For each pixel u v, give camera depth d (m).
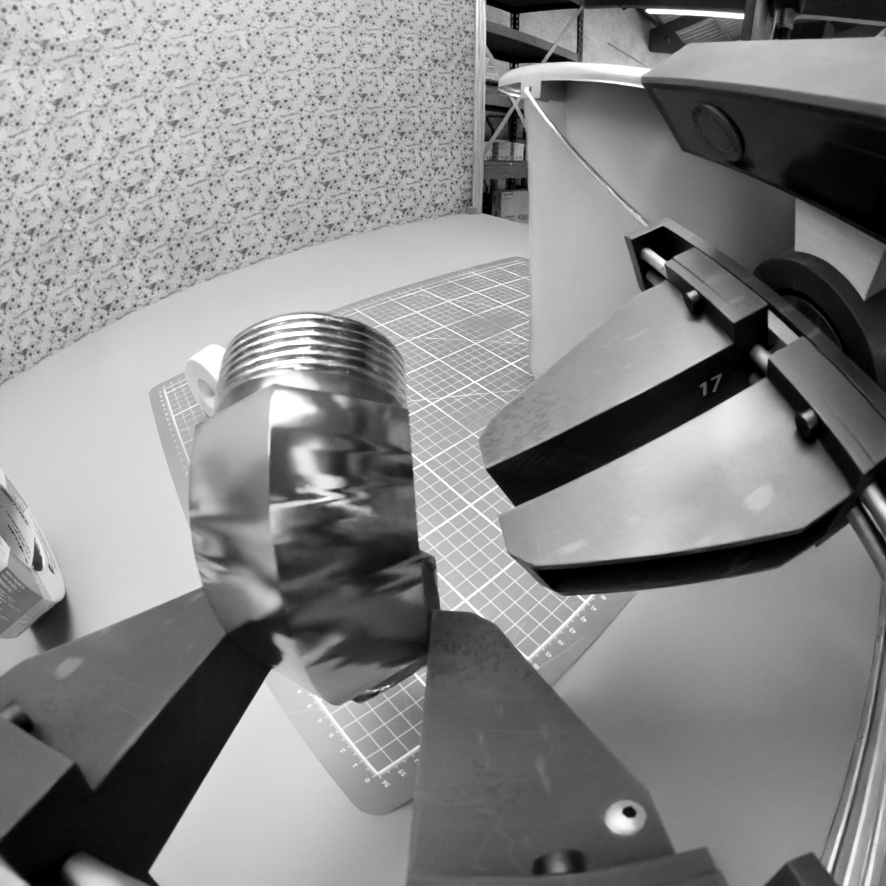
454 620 0.091
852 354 0.059
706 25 4.350
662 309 0.102
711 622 0.203
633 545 0.072
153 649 0.060
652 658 0.192
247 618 0.062
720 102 0.057
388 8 0.506
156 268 0.564
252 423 0.062
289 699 0.177
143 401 0.376
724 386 0.093
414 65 0.625
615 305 0.245
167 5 0.302
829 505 0.052
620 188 0.194
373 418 0.070
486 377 0.391
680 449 0.077
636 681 0.183
